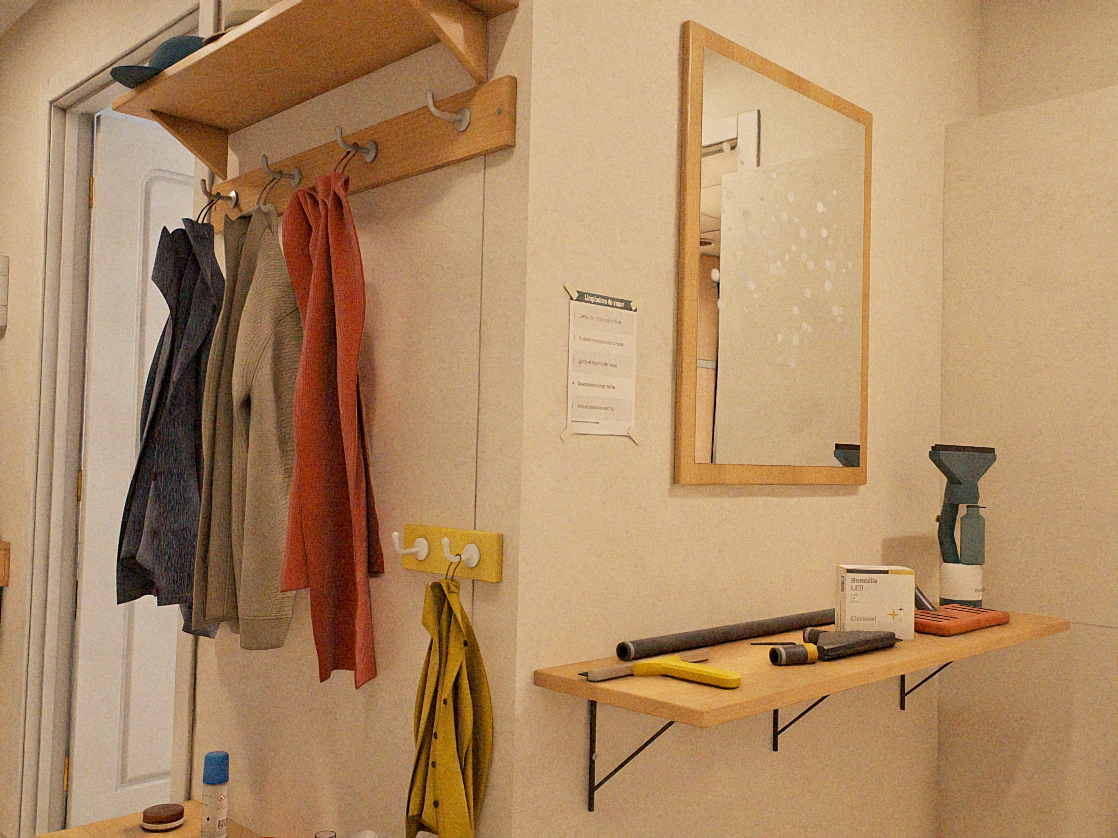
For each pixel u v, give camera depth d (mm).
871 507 2104
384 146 1652
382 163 1654
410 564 1559
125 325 2935
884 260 2150
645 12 1609
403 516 1607
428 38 1572
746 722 1787
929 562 2285
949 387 2318
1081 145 2140
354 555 1558
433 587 1430
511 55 1467
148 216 2989
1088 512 2100
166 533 1848
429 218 1591
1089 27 2312
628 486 1573
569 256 1485
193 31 2301
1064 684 2119
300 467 1590
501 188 1471
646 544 1602
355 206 1742
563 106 1479
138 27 2404
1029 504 2183
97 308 2881
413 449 1596
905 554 2206
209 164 2018
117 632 2914
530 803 1423
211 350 1779
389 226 1668
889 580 1755
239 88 1810
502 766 1417
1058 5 2362
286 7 1487
